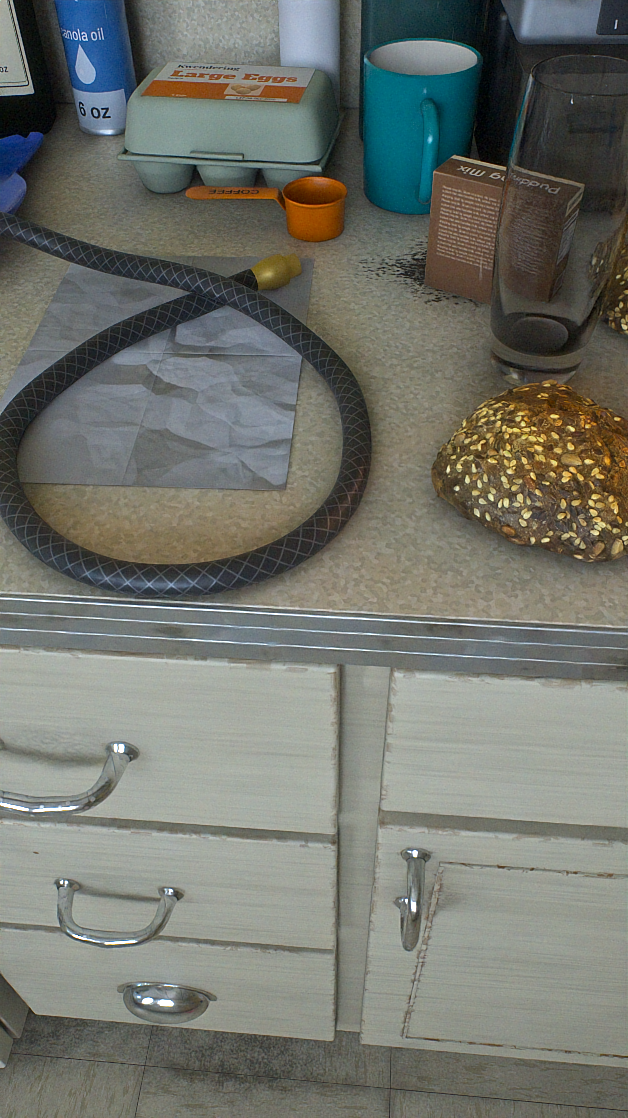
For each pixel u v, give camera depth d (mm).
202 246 609
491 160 658
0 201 640
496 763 498
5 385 498
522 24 532
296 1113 1032
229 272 582
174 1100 1043
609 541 383
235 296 513
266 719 485
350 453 429
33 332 536
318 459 449
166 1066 1068
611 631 370
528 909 649
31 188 678
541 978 757
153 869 653
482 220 514
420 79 563
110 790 504
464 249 532
